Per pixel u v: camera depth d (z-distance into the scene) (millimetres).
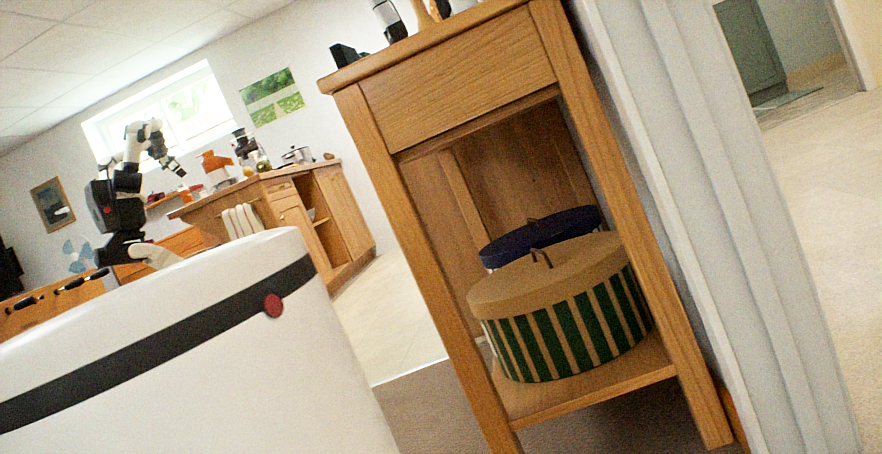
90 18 4160
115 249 3705
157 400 400
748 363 851
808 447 845
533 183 2073
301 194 5064
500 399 1097
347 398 499
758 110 4595
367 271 5128
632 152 1001
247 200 4019
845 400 848
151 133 3968
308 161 5464
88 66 5003
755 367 850
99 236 6223
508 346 1201
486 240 1946
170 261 3893
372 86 1016
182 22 5009
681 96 801
